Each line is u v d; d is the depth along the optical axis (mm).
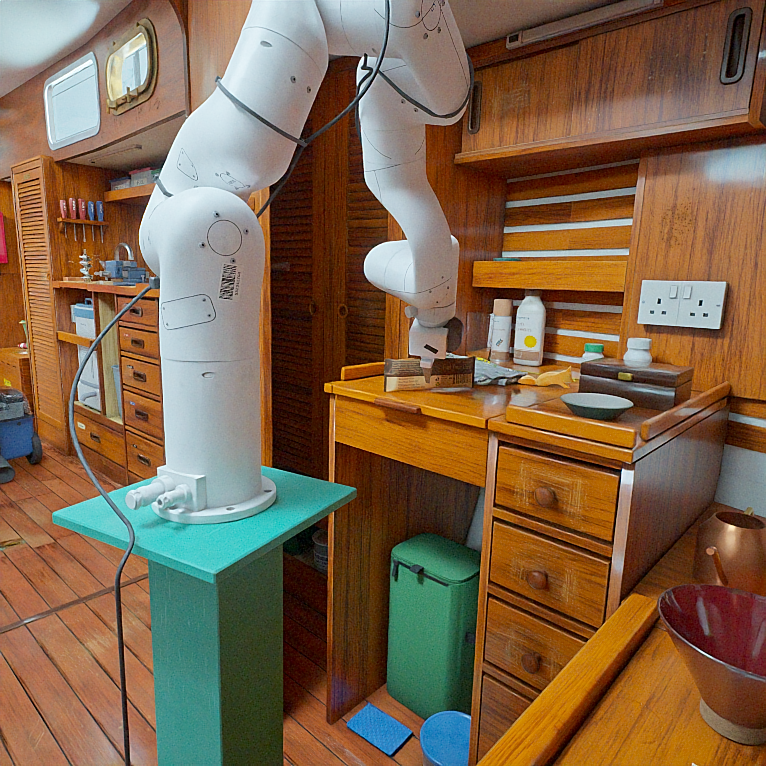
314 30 524
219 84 516
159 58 1832
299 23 514
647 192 1126
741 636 575
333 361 1462
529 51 1151
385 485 1242
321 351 1490
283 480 654
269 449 1082
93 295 2490
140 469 2391
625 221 1244
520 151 1189
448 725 1114
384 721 1227
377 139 709
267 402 1063
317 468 1562
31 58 2513
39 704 1268
